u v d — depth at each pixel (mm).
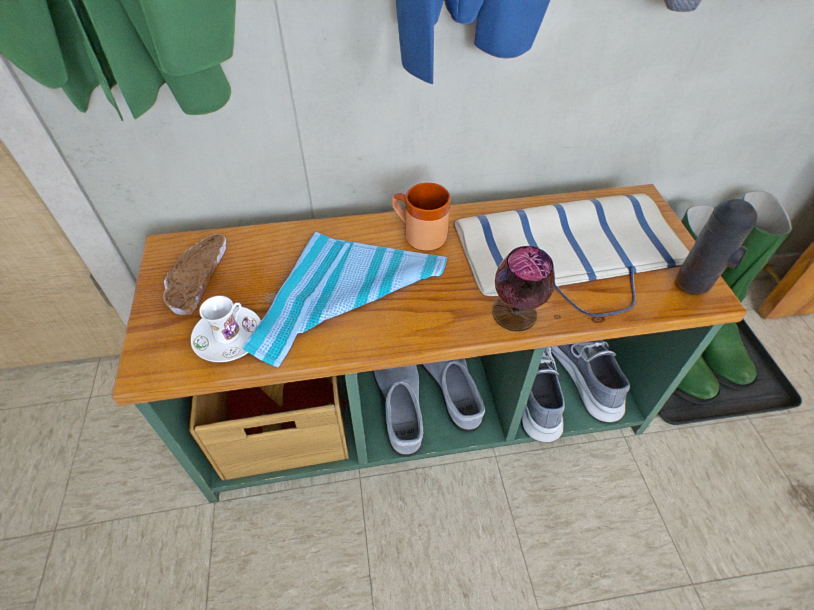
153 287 920
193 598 1033
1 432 1247
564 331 869
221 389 816
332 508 1140
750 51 1016
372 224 1029
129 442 1232
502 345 855
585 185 1195
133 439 1236
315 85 920
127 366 819
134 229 1084
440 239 971
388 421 1132
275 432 1000
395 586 1047
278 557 1078
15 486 1169
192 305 876
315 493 1159
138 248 1122
